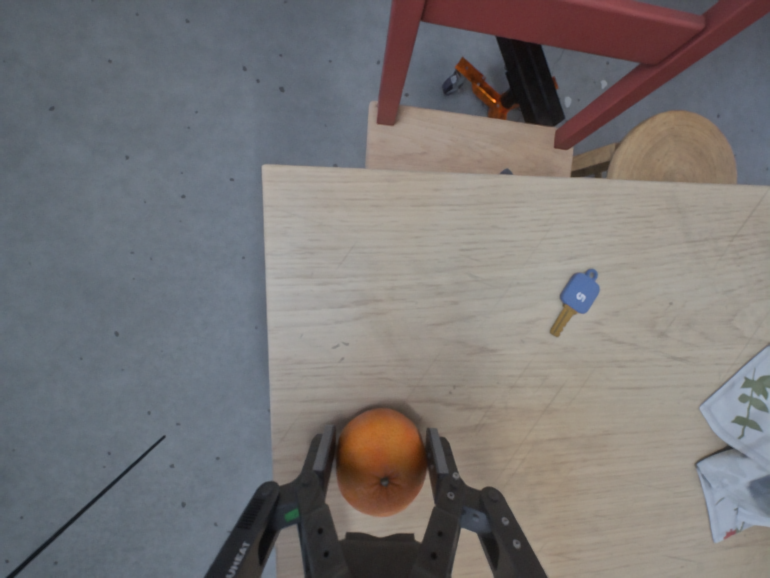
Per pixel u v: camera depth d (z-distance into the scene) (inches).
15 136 30.66
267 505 5.04
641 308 8.93
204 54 32.38
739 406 9.63
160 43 31.73
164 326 34.11
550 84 28.25
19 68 30.23
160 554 36.18
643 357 9.09
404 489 6.36
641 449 9.36
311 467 6.07
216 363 35.23
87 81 31.12
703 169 21.99
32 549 34.16
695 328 9.26
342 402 7.91
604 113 16.28
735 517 10.06
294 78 33.82
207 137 33.10
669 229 8.84
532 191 8.15
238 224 34.29
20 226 31.37
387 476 6.36
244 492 36.97
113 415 34.15
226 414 35.88
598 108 16.45
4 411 32.60
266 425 36.65
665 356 9.19
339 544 4.30
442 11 11.31
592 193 8.40
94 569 35.27
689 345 9.28
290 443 7.80
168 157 32.73
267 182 7.19
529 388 8.64
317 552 4.18
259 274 35.06
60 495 34.09
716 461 9.49
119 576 35.74
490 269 8.17
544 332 8.56
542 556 9.18
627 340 8.96
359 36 34.40
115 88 31.51
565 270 8.48
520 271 8.30
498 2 10.87
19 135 30.70
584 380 8.87
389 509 6.32
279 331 7.53
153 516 35.70
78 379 33.34
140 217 32.84
